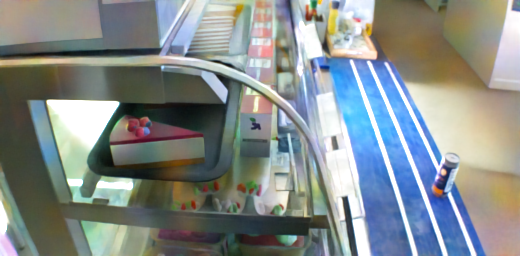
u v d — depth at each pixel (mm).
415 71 4212
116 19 347
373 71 2010
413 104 1757
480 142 3145
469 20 4384
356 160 1425
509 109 3621
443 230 1141
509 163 2906
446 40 5070
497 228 2339
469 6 4359
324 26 2302
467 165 2893
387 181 1332
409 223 1171
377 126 1605
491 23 3857
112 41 358
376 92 1836
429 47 4814
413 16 5822
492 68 3880
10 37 357
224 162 501
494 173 2807
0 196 1919
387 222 1177
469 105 3653
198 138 504
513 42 3681
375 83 1909
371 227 1162
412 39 5003
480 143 3133
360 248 1122
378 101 1769
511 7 3505
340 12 2477
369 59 2199
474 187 2682
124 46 360
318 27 2307
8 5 339
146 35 354
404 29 5299
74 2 339
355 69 2021
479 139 3182
